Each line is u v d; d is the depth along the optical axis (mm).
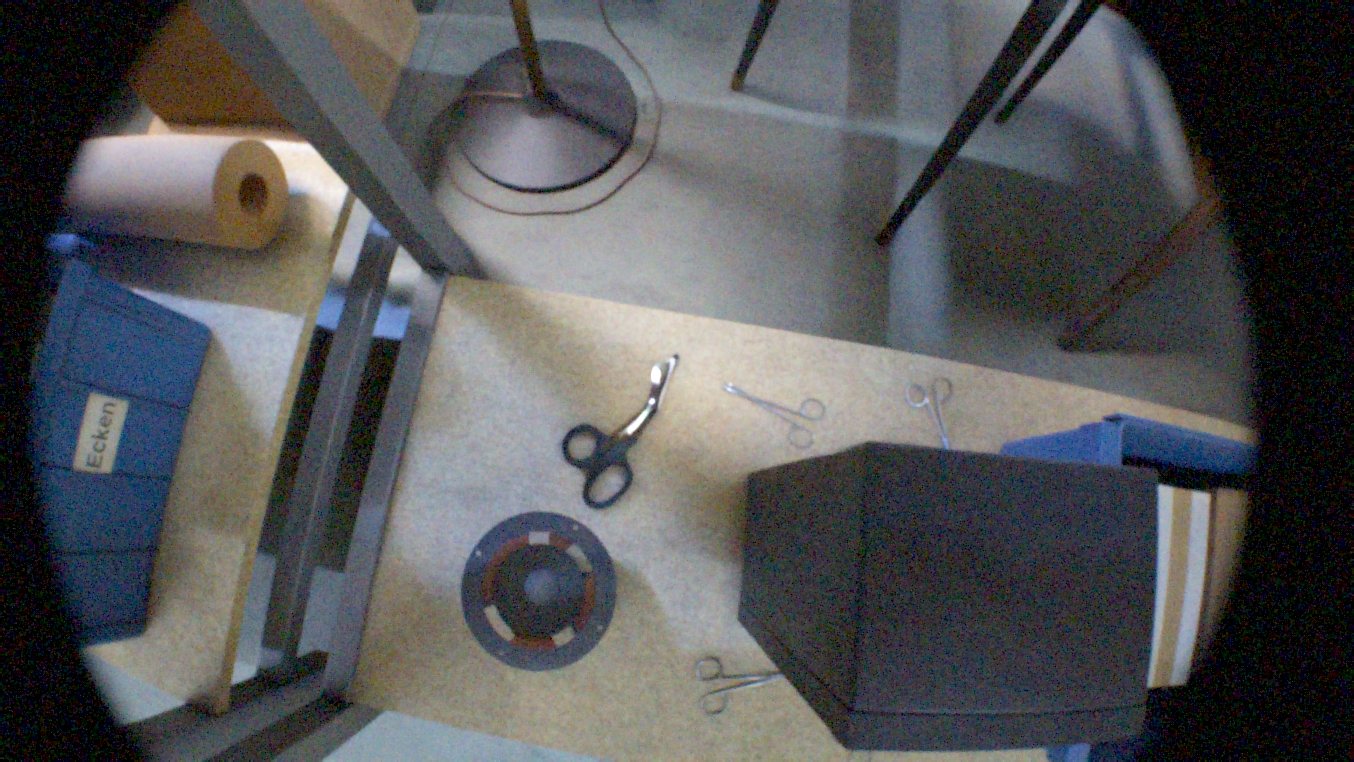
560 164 765
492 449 565
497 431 568
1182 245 523
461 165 783
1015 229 770
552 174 764
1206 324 746
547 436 568
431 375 580
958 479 263
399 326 736
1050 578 254
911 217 771
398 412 562
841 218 769
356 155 384
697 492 557
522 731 513
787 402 576
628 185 777
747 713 517
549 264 754
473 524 550
